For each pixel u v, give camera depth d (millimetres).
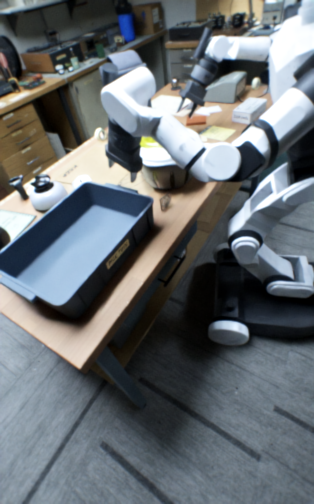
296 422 1136
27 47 2562
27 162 2216
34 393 1355
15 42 2466
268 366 1297
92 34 2817
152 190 970
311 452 1068
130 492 1056
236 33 2342
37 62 2406
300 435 1106
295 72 542
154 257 749
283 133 507
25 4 2270
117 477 1090
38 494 1092
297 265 1340
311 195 852
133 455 1130
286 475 1033
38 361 1468
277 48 663
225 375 1295
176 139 557
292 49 577
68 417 1260
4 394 1372
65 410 1282
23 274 765
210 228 1691
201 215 1780
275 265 1223
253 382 1258
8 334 1610
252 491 1015
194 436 1147
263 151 522
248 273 1484
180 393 1267
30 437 1227
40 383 1385
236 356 1349
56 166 1198
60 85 2243
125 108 536
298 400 1187
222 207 1814
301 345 1344
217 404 1216
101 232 845
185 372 1329
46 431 1234
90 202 931
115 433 1192
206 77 1034
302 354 1315
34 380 1400
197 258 1822
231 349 1376
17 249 739
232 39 1025
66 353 589
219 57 985
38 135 2236
